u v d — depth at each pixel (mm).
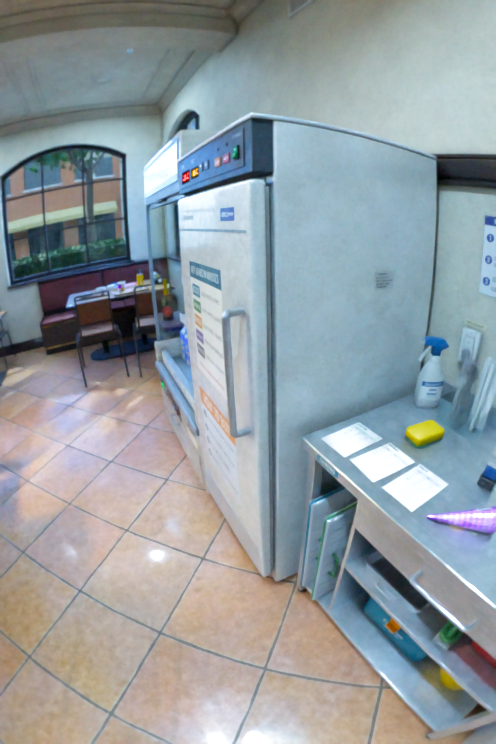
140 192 4044
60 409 2675
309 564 1120
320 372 938
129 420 2551
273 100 1580
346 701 789
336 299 871
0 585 1097
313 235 769
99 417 2580
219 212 821
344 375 987
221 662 970
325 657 981
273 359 869
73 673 808
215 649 1024
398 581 829
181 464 2103
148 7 1261
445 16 572
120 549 1465
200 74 2349
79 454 2139
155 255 4508
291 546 1219
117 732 617
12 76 1596
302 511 1152
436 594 565
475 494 676
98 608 1133
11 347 3897
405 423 969
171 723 698
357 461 827
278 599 1256
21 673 723
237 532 1390
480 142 739
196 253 1051
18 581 1153
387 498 705
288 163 669
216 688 860
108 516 1661
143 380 3174
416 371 1163
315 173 707
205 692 840
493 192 774
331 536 949
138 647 991
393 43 807
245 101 1837
